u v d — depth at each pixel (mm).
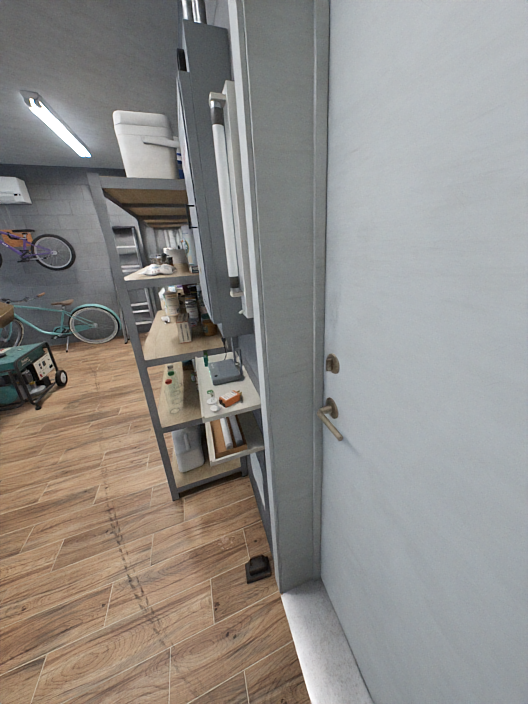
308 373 750
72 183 3621
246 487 1532
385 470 551
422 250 382
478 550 373
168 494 1512
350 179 510
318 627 956
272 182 555
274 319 657
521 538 315
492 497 341
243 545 1236
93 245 3922
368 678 800
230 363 1051
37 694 844
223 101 561
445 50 309
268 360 688
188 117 588
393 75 382
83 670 888
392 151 405
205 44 560
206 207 657
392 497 543
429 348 397
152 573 1145
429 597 485
